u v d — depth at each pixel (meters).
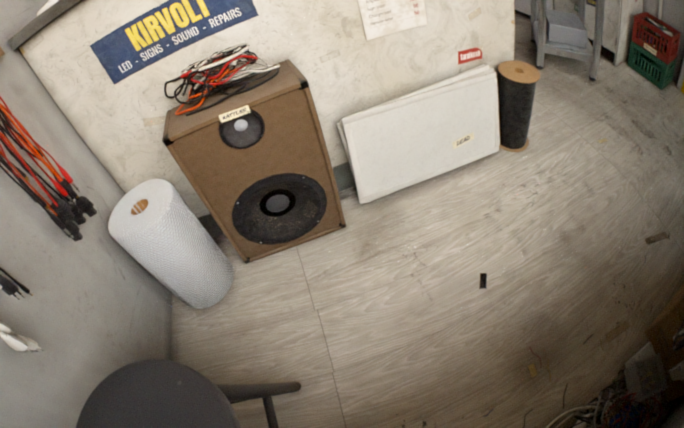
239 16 0.716
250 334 0.867
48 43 0.685
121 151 0.928
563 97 0.911
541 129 0.881
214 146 0.765
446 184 0.945
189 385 0.382
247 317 0.912
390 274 0.826
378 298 0.792
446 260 0.772
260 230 0.985
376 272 0.850
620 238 0.466
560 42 0.936
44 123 0.729
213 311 0.971
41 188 0.592
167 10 0.686
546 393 0.384
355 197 1.077
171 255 0.809
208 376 0.811
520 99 0.758
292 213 0.988
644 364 0.171
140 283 0.920
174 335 0.954
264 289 0.962
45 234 0.618
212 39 0.749
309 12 0.722
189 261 0.851
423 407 0.535
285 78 0.713
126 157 0.944
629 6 0.559
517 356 0.493
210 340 0.898
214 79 0.729
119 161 0.950
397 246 0.877
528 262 0.631
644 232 0.404
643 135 0.546
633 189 0.500
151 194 0.843
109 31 0.698
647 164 0.488
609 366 0.300
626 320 0.329
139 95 0.822
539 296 0.554
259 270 1.022
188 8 0.690
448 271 0.747
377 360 0.672
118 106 0.834
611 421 0.170
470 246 0.761
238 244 1.003
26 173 0.617
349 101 0.898
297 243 1.025
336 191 0.898
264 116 0.729
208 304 0.974
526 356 0.479
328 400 0.647
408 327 0.696
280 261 1.015
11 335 0.399
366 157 0.927
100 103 0.820
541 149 0.830
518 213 0.741
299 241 1.025
